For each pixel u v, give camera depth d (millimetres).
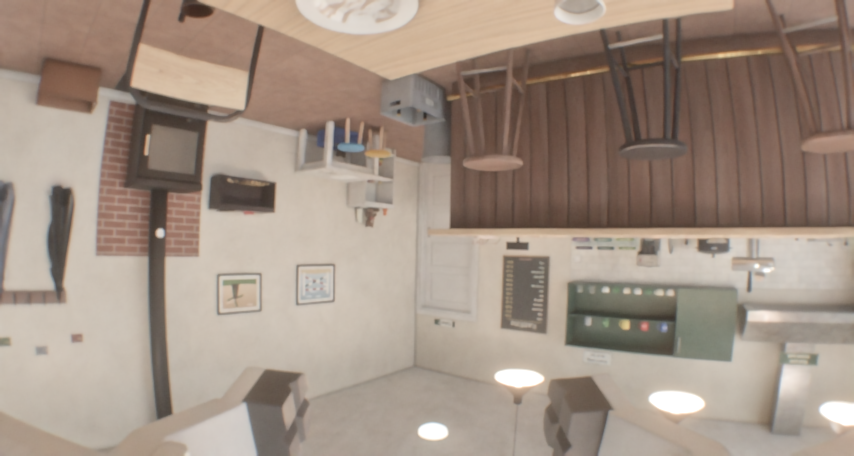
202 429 65
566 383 87
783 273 3133
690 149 1914
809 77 1499
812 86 1492
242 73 1098
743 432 3032
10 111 1975
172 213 3132
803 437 2632
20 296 2061
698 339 3405
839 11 1001
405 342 5679
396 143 4798
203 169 3374
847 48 1014
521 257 4910
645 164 2065
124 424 2653
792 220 1577
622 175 2143
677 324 3545
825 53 1430
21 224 2098
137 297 2865
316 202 4456
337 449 3201
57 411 2205
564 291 4570
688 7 572
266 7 647
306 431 90
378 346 5235
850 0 1135
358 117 3772
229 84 1072
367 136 4482
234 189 3634
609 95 2193
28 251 2141
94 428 2435
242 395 77
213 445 68
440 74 2739
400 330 5595
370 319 5127
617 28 1925
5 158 1976
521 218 2514
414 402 4414
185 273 3232
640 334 4003
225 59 2380
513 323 4925
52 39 1712
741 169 1746
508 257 5015
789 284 3087
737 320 3397
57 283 2271
